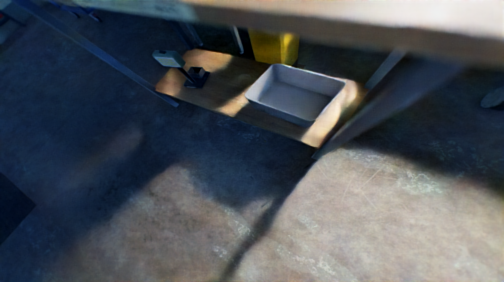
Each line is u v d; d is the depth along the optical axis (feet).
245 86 3.025
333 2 0.512
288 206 2.933
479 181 2.493
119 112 4.586
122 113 4.549
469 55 0.445
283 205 2.955
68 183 4.155
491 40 0.397
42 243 3.752
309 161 3.104
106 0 0.904
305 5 0.533
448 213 2.450
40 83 5.898
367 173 2.839
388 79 3.290
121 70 2.800
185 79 3.401
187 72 3.164
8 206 4.308
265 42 2.743
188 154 3.698
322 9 0.513
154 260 3.117
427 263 2.326
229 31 4.704
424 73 0.612
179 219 3.268
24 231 3.964
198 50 3.598
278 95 2.801
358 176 2.853
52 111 5.232
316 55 3.828
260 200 3.064
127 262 3.211
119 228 3.475
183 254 3.043
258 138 3.468
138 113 4.422
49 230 3.824
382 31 0.478
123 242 3.358
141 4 0.812
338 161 2.998
